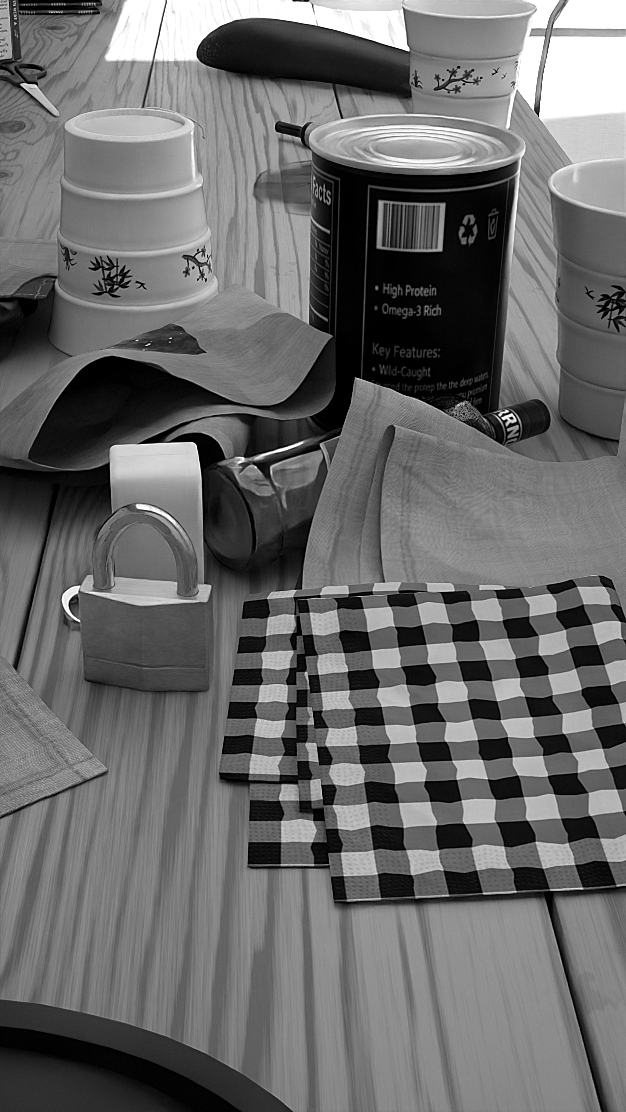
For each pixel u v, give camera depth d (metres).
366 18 1.478
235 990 0.354
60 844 0.398
